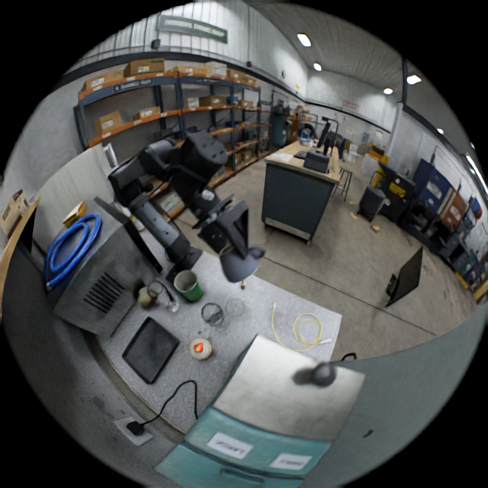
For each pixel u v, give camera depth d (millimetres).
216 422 106
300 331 444
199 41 692
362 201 2217
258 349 171
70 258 252
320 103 6097
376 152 3935
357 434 79
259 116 2747
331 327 443
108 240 315
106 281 340
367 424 84
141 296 440
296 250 1826
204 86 1608
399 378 106
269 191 1608
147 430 152
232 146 2554
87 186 470
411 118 837
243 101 2127
